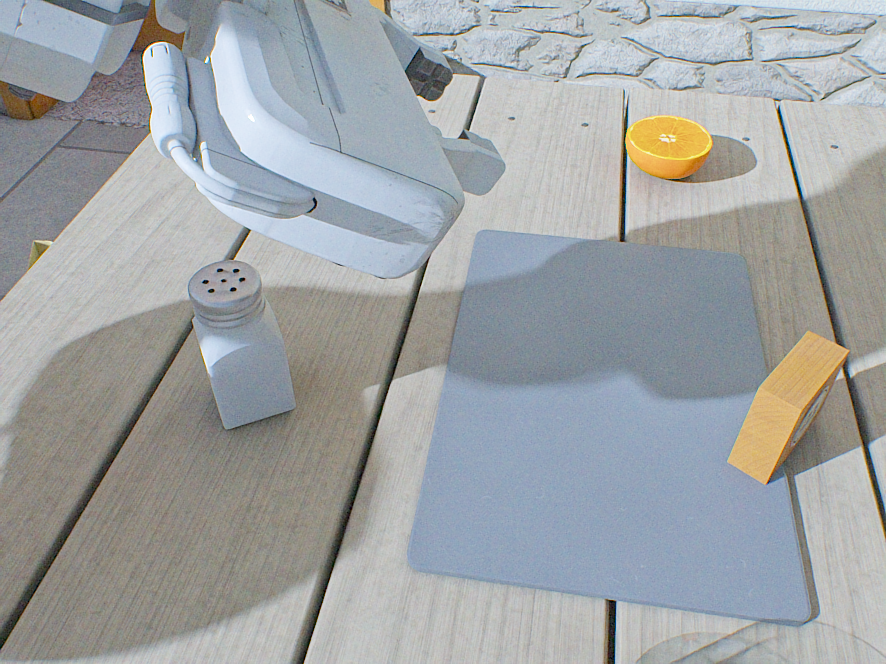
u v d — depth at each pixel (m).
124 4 0.234
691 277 0.587
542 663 0.382
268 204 0.212
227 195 0.206
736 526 0.433
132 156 0.717
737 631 0.394
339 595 0.408
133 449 0.476
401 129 0.250
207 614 0.400
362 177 0.222
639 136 0.682
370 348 0.538
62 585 0.412
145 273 0.596
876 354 0.534
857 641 0.390
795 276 0.594
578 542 0.425
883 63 1.762
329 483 0.458
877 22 1.708
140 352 0.535
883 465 0.467
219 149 0.211
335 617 0.399
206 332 0.447
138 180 0.688
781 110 0.785
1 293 1.726
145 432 0.485
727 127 0.755
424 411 0.498
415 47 0.347
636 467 0.461
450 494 0.448
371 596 0.407
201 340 0.450
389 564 0.420
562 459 0.466
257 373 0.465
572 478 0.456
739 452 0.454
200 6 0.280
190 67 0.233
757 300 0.574
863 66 1.774
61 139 2.201
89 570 0.418
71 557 0.423
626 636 0.392
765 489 0.450
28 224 1.911
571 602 0.405
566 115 0.772
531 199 0.668
